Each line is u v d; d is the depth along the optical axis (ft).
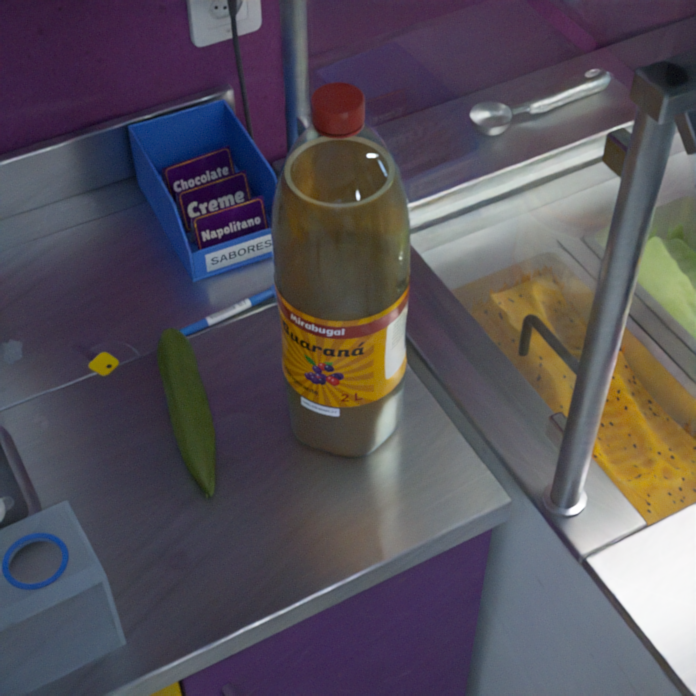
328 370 2.981
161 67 3.969
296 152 2.740
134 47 3.864
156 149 3.984
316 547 3.084
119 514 3.154
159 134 3.946
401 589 3.303
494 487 3.211
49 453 3.290
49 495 3.196
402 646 3.573
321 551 3.076
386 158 2.723
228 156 3.965
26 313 3.648
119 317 3.637
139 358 3.525
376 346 2.935
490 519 3.190
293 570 3.039
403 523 3.134
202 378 3.471
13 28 3.608
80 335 3.587
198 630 2.926
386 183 2.664
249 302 3.638
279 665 3.246
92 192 4.027
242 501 3.181
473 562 3.418
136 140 3.825
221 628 2.929
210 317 3.594
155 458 3.277
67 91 3.852
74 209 3.969
